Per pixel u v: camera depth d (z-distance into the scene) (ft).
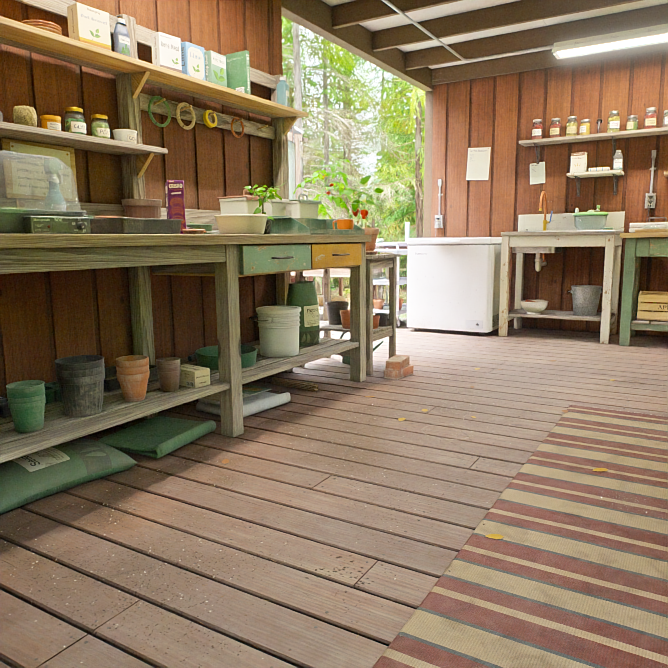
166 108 9.399
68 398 6.704
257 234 8.414
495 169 18.128
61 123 8.055
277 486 6.744
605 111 16.389
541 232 15.840
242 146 11.238
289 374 12.376
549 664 3.850
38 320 7.972
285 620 4.363
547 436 8.276
